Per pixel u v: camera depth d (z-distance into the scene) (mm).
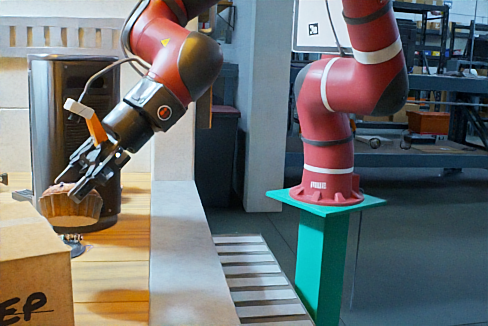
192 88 804
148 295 785
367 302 1987
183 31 831
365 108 1176
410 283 2179
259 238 1641
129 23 864
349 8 1006
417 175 4451
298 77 1285
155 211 1220
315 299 1427
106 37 1500
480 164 3880
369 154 3678
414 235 2824
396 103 1150
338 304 1481
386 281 2193
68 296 525
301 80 1269
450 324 1822
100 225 1058
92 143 792
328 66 1216
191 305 759
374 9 995
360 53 1078
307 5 1348
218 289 818
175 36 821
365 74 1114
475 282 2204
